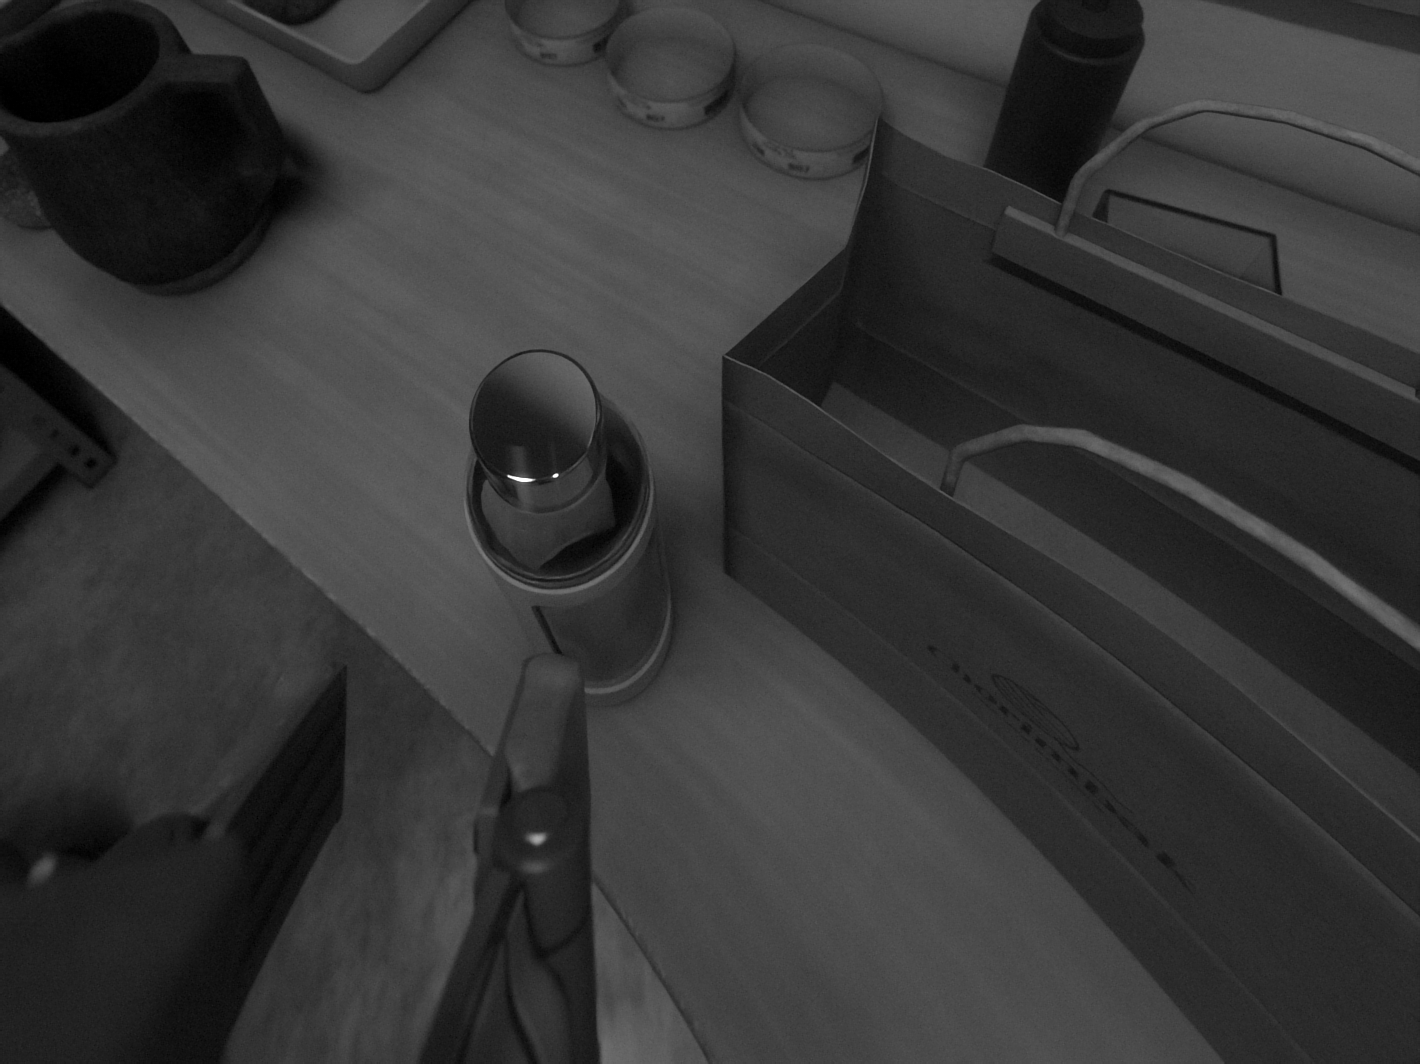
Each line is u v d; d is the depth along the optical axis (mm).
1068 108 506
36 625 1280
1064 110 508
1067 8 489
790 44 683
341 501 525
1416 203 567
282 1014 1043
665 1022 1002
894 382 498
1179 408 373
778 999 395
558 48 722
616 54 730
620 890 412
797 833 416
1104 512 453
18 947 102
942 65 704
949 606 325
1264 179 608
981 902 405
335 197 673
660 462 520
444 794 1104
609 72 686
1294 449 350
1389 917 264
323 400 568
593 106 705
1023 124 534
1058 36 488
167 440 562
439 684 461
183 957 97
